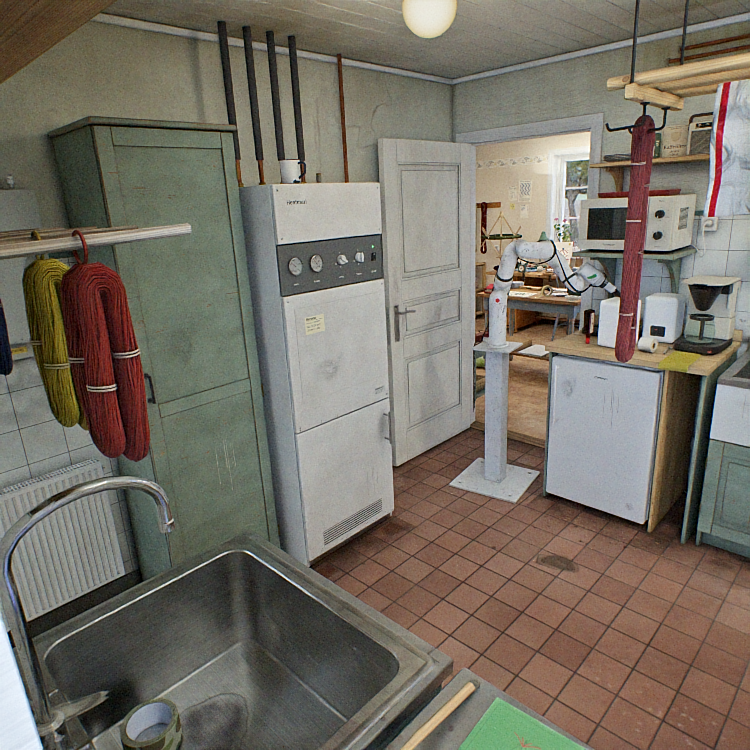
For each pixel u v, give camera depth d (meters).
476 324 7.563
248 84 2.385
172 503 2.193
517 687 1.953
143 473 2.216
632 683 1.942
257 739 1.157
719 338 2.695
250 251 2.294
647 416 2.638
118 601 1.200
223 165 2.107
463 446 3.876
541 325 7.312
